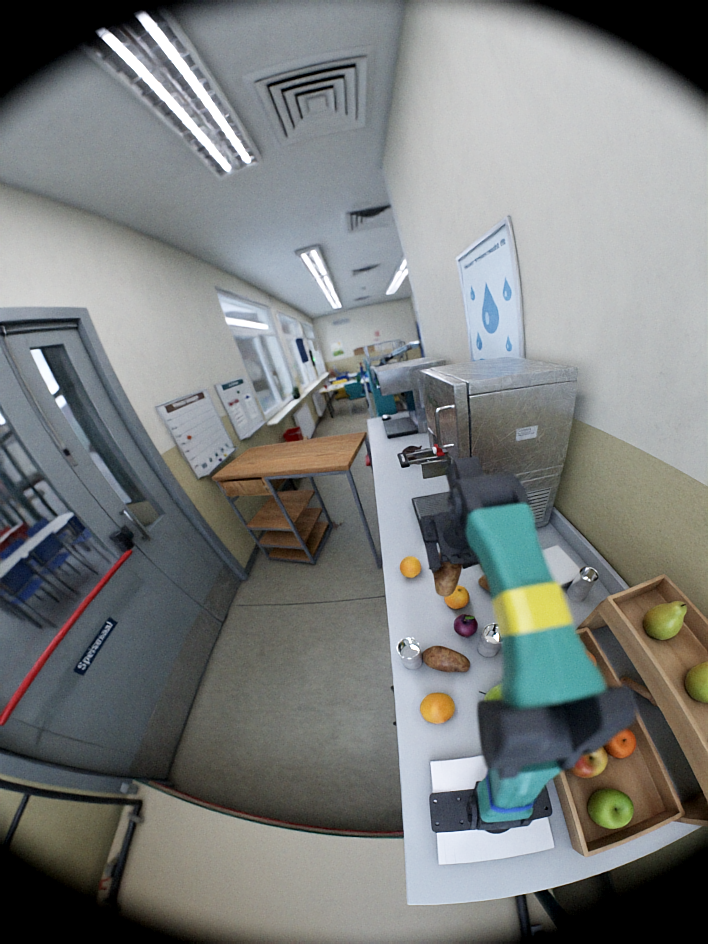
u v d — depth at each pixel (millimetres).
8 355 551
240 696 1082
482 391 497
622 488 435
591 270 339
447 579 420
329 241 2380
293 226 1848
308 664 1229
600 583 498
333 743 826
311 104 537
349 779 669
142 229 1125
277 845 329
